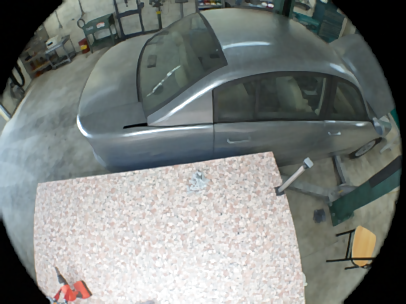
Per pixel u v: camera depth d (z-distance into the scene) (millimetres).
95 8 3015
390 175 876
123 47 1682
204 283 825
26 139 2511
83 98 1309
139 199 1063
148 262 883
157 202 1054
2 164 2248
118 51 1638
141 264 876
